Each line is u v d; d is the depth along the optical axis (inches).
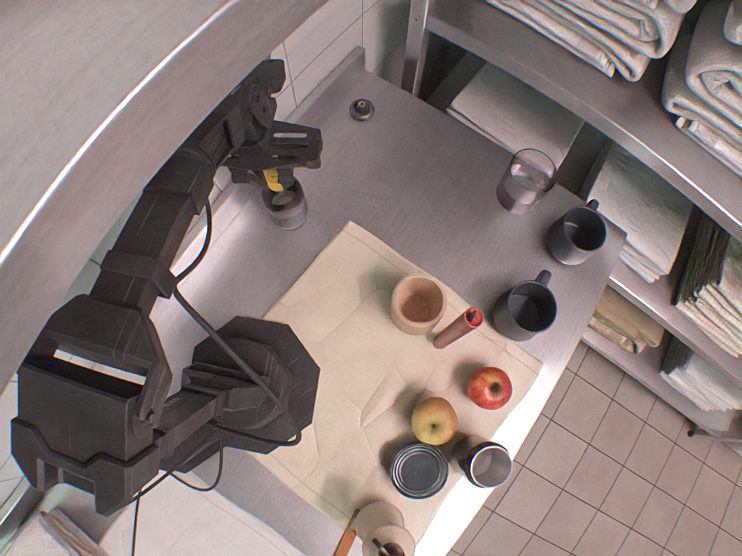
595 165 41.28
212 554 22.53
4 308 3.36
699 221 39.91
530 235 28.53
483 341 26.53
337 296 27.18
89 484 8.86
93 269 19.49
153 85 3.70
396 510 22.65
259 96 15.23
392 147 30.15
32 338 3.92
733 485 54.36
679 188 24.17
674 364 49.49
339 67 29.27
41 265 3.60
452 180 29.52
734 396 44.12
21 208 3.20
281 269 27.62
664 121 24.30
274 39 4.90
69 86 3.57
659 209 36.69
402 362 26.14
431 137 30.44
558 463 56.30
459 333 19.79
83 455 8.28
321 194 29.07
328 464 24.41
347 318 26.82
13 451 8.17
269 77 18.42
